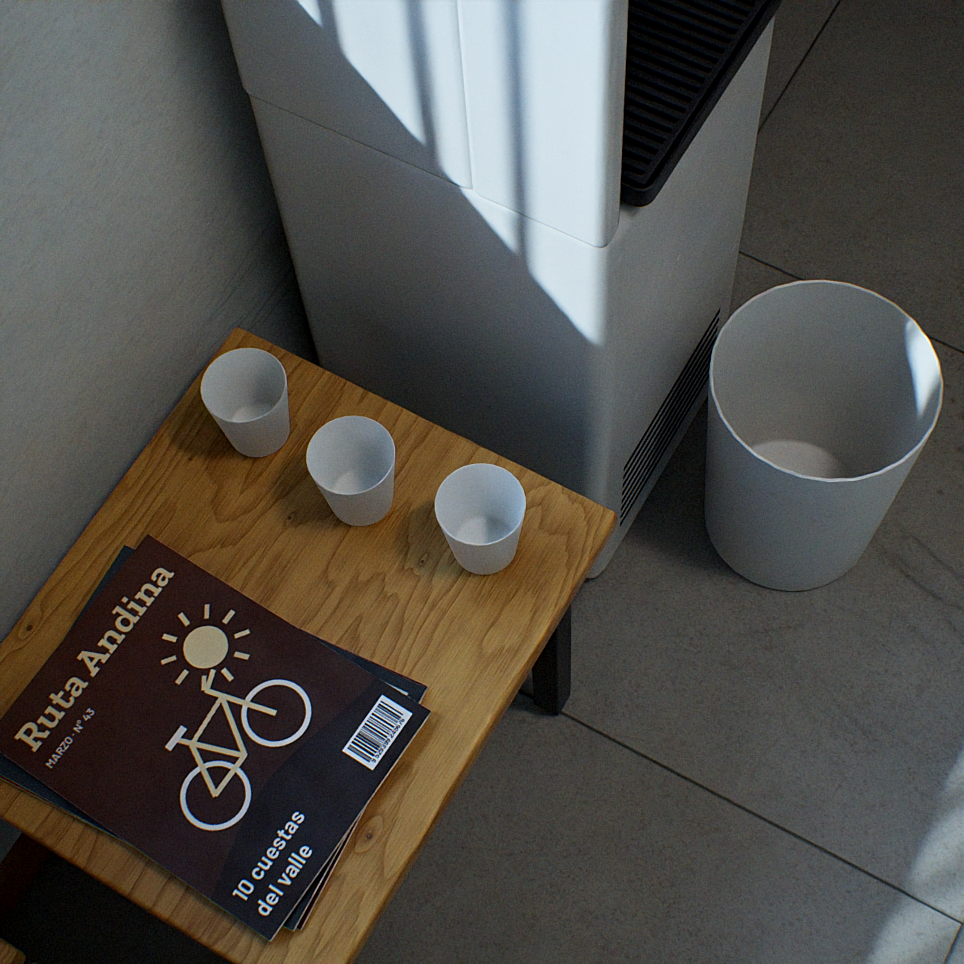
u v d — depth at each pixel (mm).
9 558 1321
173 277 1359
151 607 1278
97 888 1613
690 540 1759
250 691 1242
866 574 1732
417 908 1591
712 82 1187
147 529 1326
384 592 1291
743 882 1588
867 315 1569
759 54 1307
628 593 1735
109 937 1590
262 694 1241
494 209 1200
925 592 1719
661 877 1595
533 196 1157
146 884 1192
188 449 1358
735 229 1535
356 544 1311
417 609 1283
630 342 1352
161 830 1195
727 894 1584
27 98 1068
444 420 1568
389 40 1089
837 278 1905
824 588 1727
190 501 1336
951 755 1636
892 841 1599
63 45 1077
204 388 1298
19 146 1085
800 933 1563
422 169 1208
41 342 1221
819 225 1940
